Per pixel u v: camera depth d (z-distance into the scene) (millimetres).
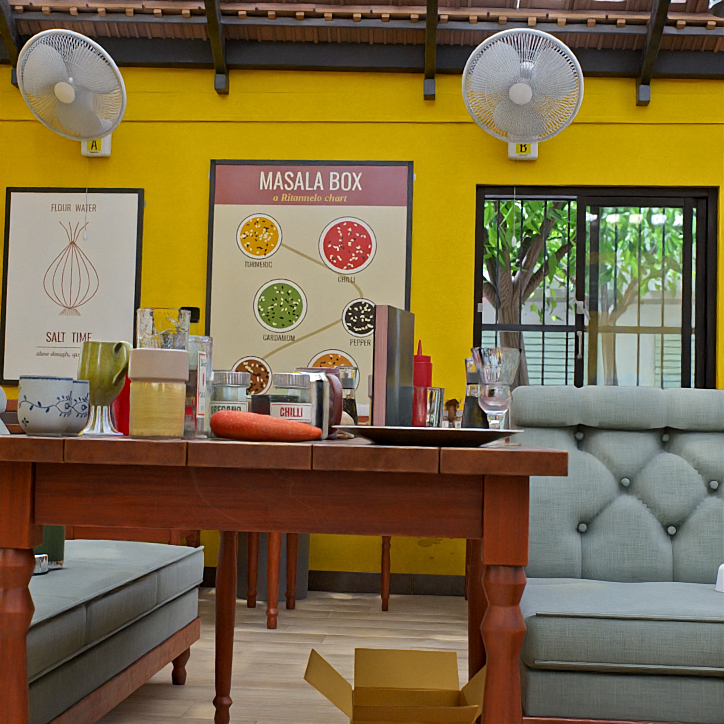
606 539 3020
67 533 4419
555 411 3143
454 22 5667
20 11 5821
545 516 3043
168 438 1607
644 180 5799
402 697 2471
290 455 1537
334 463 1532
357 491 1584
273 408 1751
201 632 4567
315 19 5721
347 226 5879
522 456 1513
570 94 5851
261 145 5958
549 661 2488
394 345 1880
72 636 2424
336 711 3340
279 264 5895
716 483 3070
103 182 6011
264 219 5914
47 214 6003
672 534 3037
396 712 2135
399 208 5864
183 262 5955
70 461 1559
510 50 5373
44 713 2317
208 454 1545
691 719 2473
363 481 1584
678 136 5798
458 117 5876
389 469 1526
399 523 1577
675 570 3005
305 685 3668
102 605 2625
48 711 2340
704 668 2462
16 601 1607
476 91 5545
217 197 5939
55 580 2700
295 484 1591
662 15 5374
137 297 5939
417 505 1577
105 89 5670
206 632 4569
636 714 2482
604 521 3033
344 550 5810
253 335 5885
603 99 5837
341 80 5945
